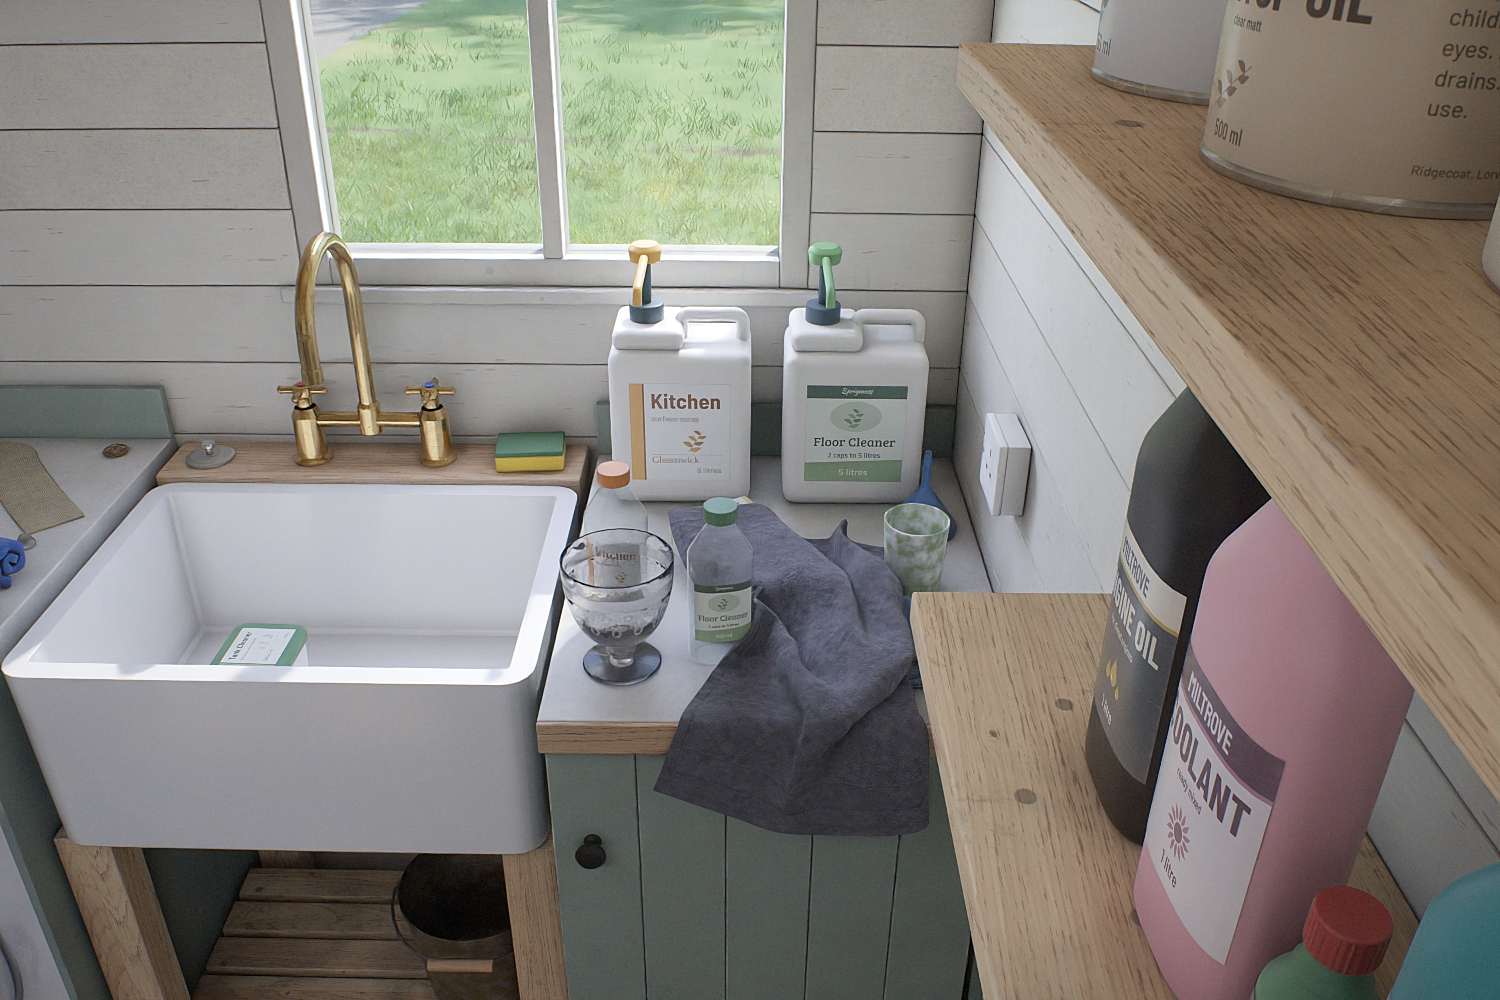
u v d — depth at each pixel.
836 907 1.431
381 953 1.925
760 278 1.705
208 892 1.937
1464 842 0.513
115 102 1.580
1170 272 0.309
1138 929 0.541
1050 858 0.579
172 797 1.417
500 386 1.777
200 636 1.790
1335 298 0.291
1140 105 0.486
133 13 1.527
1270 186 0.373
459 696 1.343
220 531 1.729
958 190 1.642
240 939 1.942
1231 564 0.454
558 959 1.573
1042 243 1.277
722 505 1.296
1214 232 0.336
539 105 1.591
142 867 1.561
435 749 1.380
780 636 1.365
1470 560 0.187
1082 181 0.389
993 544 1.517
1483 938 0.296
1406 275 0.307
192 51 1.550
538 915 1.534
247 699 1.345
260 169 1.624
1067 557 1.169
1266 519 0.442
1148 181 0.383
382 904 2.013
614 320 1.729
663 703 1.310
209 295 1.708
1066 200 0.409
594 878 1.408
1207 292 0.293
